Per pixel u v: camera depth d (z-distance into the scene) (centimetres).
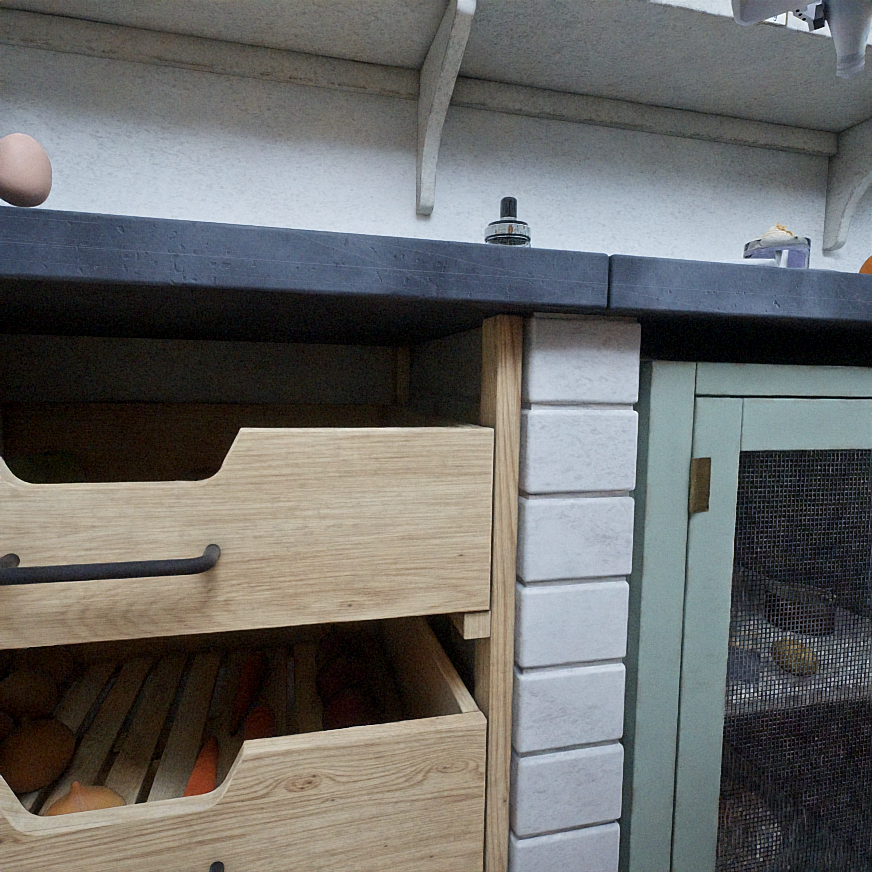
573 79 97.1
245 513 44.2
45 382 87.4
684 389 53.1
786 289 50.2
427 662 65.2
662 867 56.8
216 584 44.1
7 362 86.0
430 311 49.4
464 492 48.3
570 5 78.2
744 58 90.0
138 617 42.9
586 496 51.1
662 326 58.4
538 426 48.9
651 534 53.5
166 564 39.3
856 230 120.9
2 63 82.9
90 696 78.4
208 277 39.0
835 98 101.9
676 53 89.0
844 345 79.2
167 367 91.3
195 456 89.2
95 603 42.1
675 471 53.6
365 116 95.4
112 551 42.1
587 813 53.1
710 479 54.6
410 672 74.4
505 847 52.4
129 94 87.0
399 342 89.1
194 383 92.4
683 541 54.4
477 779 50.7
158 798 59.6
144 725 72.1
